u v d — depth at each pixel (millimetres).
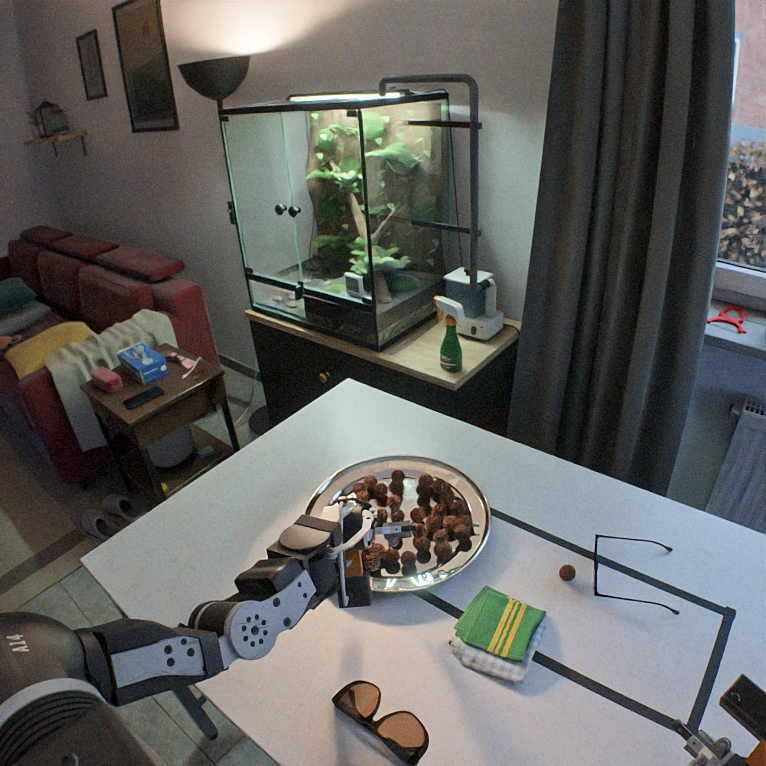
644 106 984
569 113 1122
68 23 2686
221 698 710
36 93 3347
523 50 1359
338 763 630
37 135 3300
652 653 737
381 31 1585
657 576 858
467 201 1703
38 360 2182
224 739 1346
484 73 1460
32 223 3818
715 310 1380
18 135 3493
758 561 857
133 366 1930
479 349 1593
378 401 1360
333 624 822
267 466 1162
